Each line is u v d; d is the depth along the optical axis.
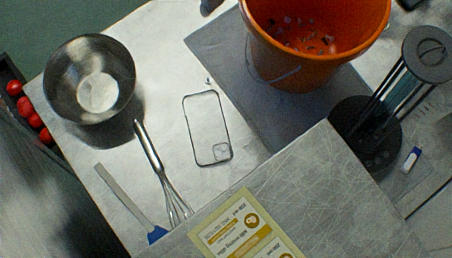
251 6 1.055
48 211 0.929
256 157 1.115
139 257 0.562
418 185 1.102
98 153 1.113
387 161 1.076
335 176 0.588
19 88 1.936
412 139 1.128
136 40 1.180
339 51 1.161
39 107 1.137
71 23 2.120
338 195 0.582
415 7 1.212
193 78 1.158
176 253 0.564
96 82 1.150
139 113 1.136
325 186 0.585
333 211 0.578
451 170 1.111
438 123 1.139
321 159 0.592
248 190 0.583
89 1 2.146
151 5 1.203
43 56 2.081
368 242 0.569
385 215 0.577
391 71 0.876
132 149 1.116
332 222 0.574
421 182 1.104
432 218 0.867
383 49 1.182
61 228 0.941
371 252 0.566
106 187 1.095
